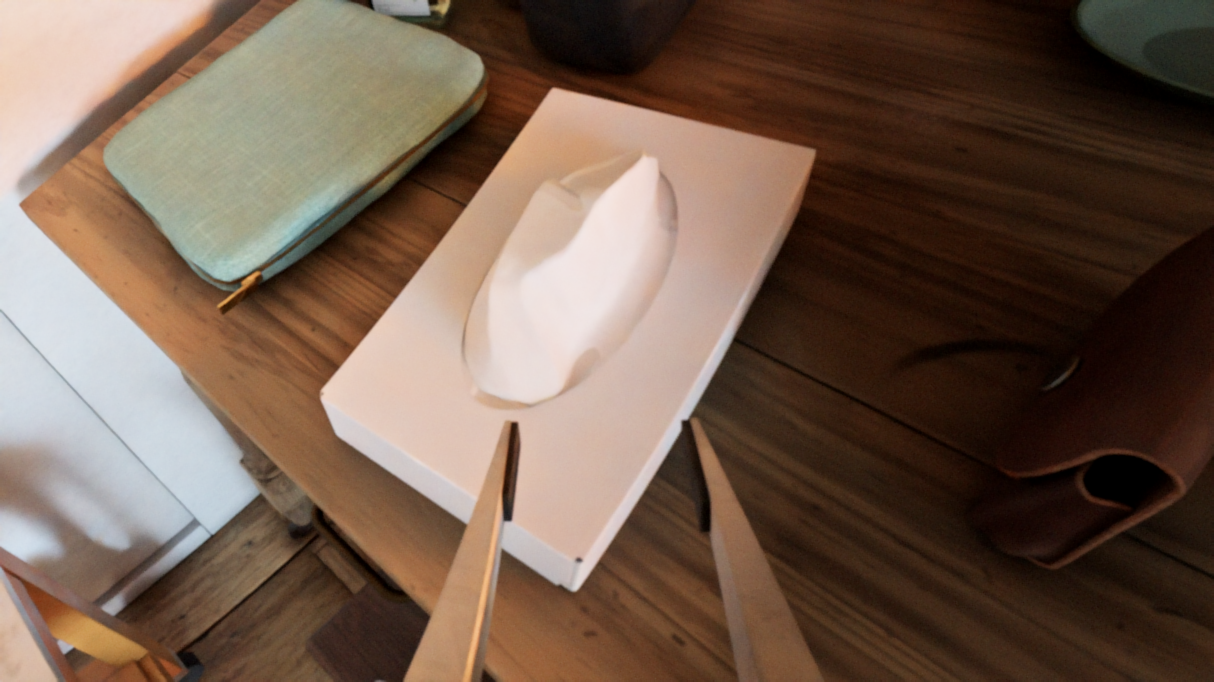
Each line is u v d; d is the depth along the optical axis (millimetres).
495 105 385
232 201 405
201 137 457
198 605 948
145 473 892
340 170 375
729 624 98
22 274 663
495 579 129
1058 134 203
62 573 912
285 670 825
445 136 380
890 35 270
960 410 177
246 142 435
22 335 709
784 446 204
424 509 265
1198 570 123
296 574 909
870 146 247
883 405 192
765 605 88
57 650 511
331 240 387
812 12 302
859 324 211
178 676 821
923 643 150
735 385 226
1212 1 185
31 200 563
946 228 211
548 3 350
